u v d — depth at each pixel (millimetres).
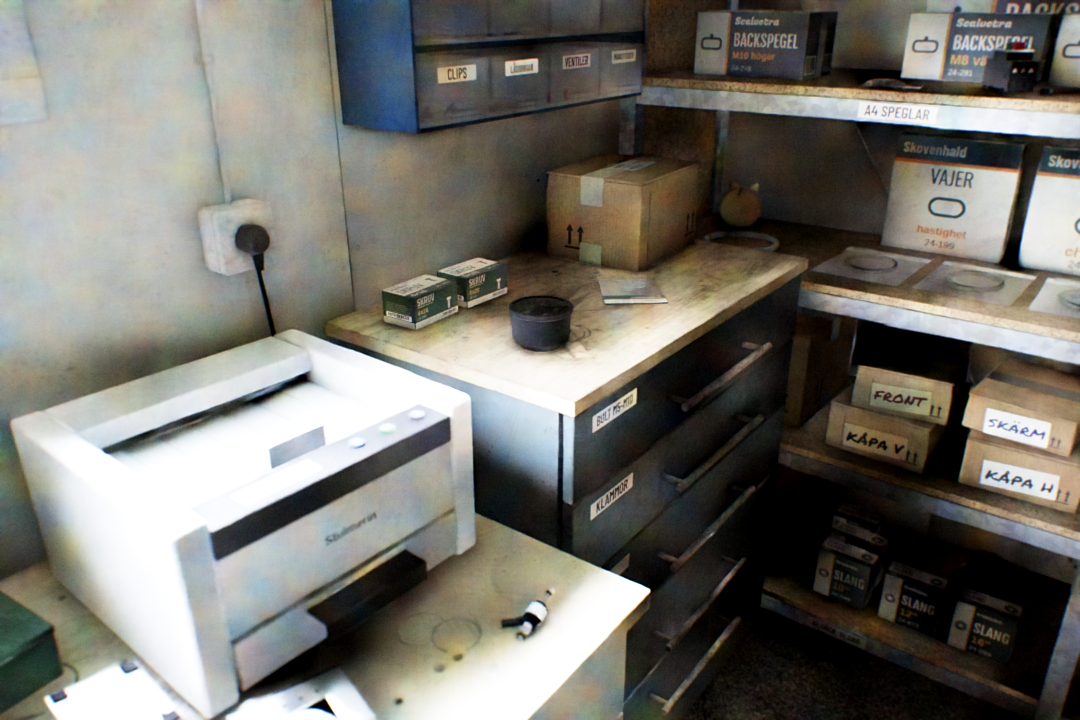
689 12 1878
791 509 2073
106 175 1002
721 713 1789
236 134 1125
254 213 1126
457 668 867
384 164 1342
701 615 1491
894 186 1856
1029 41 1554
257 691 840
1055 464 1561
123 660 878
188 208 1095
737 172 2173
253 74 1124
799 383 1832
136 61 998
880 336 1867
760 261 1589
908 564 2057
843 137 1991
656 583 1408
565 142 1715
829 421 1794
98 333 1040
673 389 1281
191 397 981
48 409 940
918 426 1676
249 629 808
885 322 1602
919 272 1723
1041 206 1702
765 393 1616
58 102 941
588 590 978
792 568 2042
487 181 1550
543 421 1094
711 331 1343
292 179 1212
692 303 1375
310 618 860
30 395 992
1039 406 1596
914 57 1672
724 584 1559
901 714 1786
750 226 2069
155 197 1057
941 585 1803
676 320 1303
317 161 1239
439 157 1437
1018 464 1598
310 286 1282
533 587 983
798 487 2079
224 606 779
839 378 2022
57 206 966
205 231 1109
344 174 1284
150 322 1091
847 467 1747
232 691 809
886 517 2235
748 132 2122
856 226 2038
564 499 1122
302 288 1271
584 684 947
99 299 1031
